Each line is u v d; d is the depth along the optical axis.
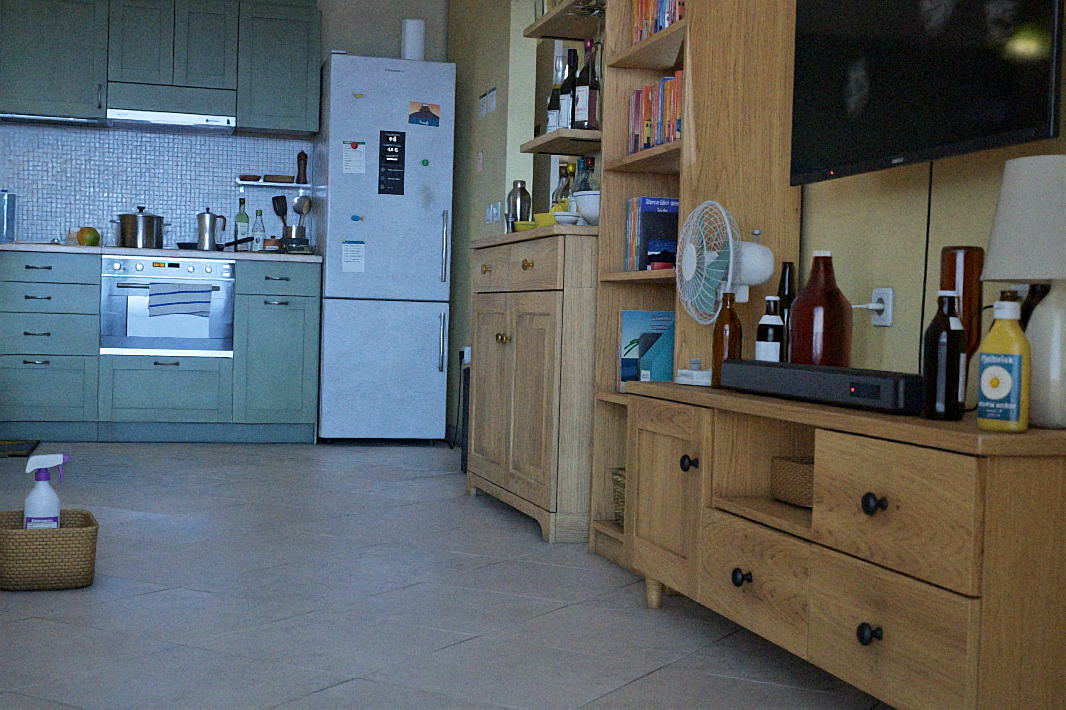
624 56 3.667
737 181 3.272
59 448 6.178
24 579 3.085
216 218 6.757
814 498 2.272
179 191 7.077
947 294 2.094
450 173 6.761
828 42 2.830
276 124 6.852
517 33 6.129
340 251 6.635
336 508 4.555
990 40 2.282
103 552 3.615
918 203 2.835
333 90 6.602
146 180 7.032
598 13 4.442
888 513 2.045
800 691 2.449
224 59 6.777
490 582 3.367
